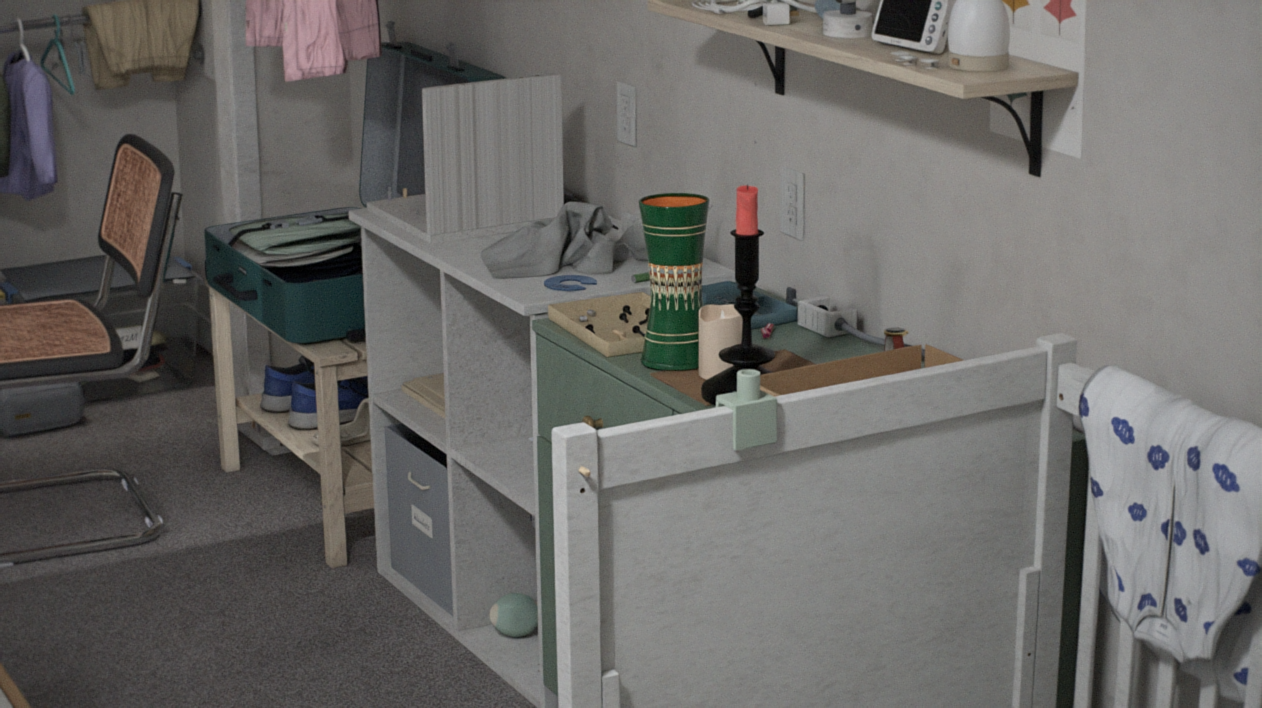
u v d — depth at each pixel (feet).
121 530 16.275
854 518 9.876
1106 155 10.403
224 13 17.652
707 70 13.394
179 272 19.114
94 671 14.048
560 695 9.433
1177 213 10.038
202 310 20.357
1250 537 9.004
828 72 12.295
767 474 9.593
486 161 14.013
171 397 19.086
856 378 11.277
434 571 14.847
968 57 10.458
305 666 14.145
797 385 11.110
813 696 10.029
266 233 16.326
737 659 9.773
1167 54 9.922
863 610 10.035
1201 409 9.390
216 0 17.777
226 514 16.572
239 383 18.672
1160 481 9.452
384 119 17.159
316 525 16.368
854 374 11.265
